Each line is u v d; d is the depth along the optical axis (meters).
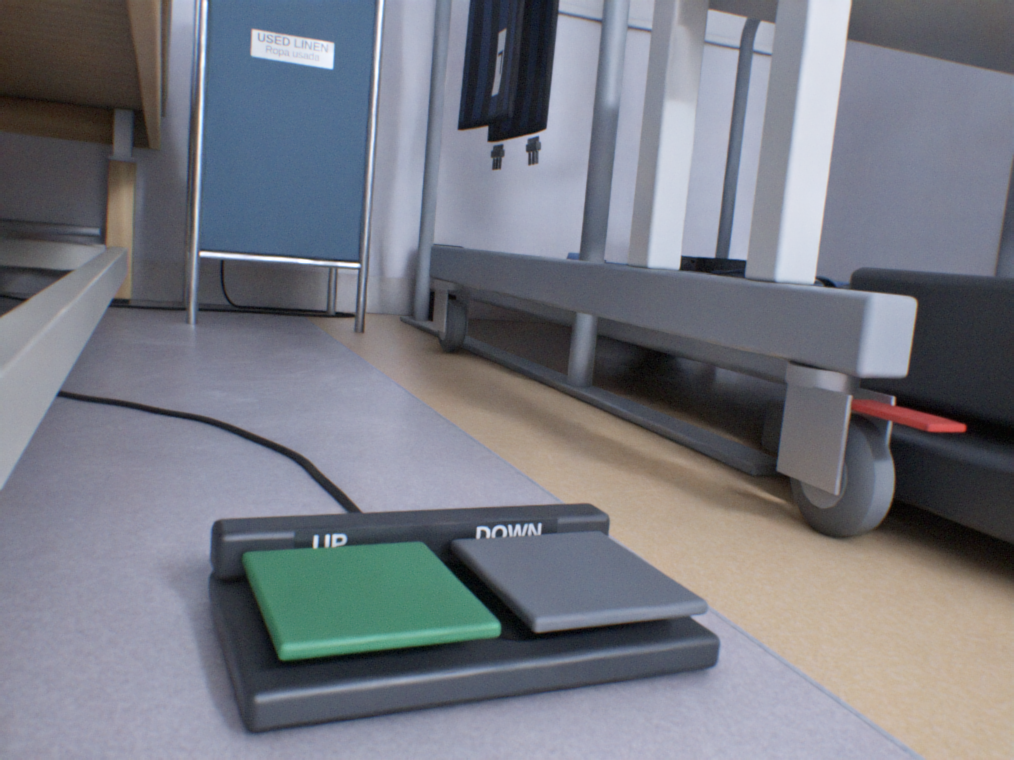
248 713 0.369
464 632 0.403
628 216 2.687
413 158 2.423
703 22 0.983
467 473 0.837
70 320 0.757
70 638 0.447
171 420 0.943
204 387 1.144
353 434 0.955
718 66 2.720
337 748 0.373
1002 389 0.736
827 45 0.775
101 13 1.064
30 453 0.770
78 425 0.885
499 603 0.483
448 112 2.439
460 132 2.459
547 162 2.566
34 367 0.542
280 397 1.124
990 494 0.667
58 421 0.894
